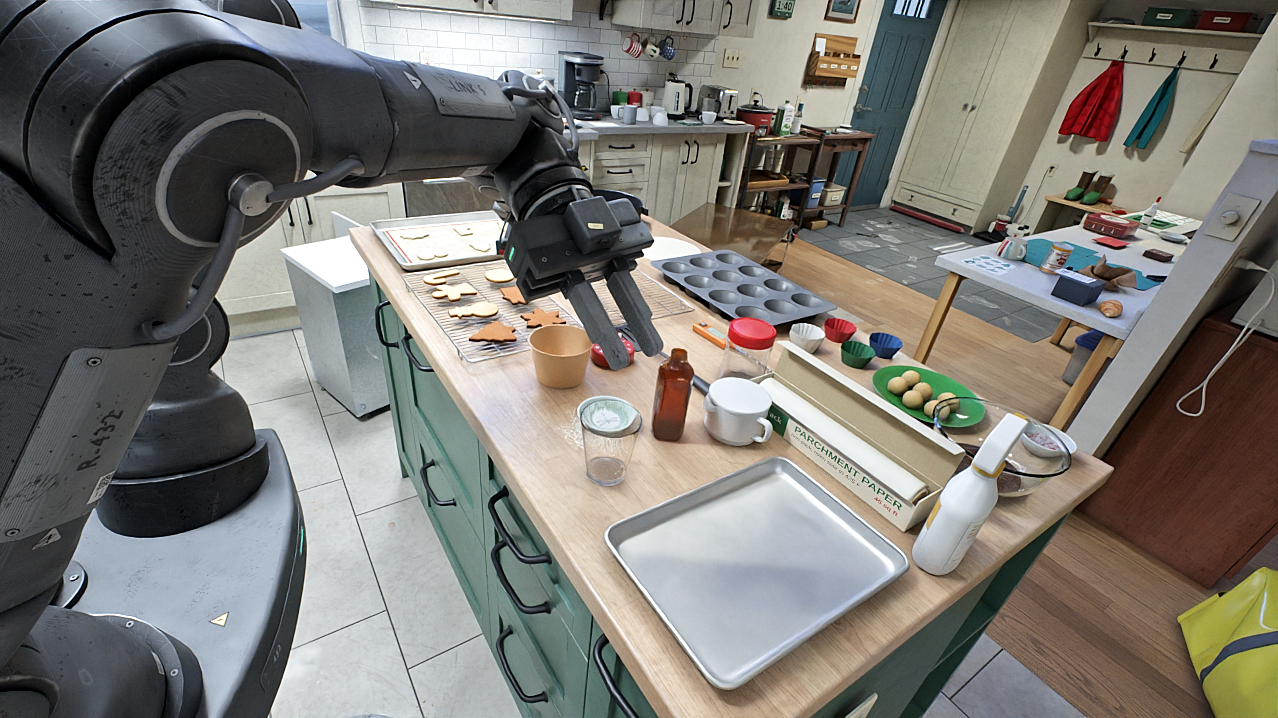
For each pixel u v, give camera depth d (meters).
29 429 0.221
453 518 1.463
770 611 0.663
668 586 0.678
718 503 0.803
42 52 0.170
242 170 0.212
